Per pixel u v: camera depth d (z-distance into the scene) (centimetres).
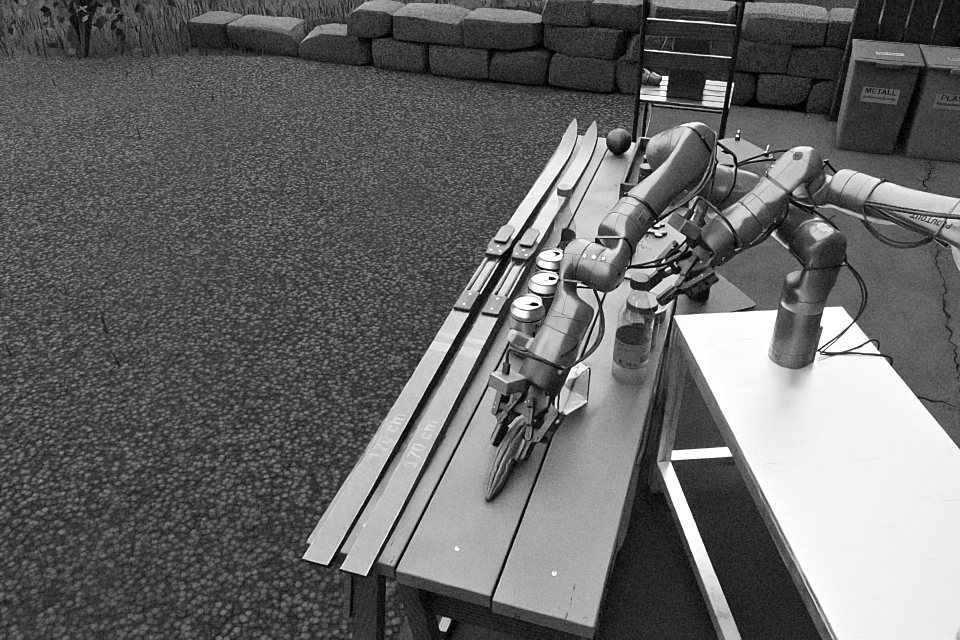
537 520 127.4
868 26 434.0
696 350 189.4
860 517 147.8
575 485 133.5
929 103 408.6
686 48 369.8
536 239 191.2
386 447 138.7
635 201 138.1
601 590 116.7
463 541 124.0
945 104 406.8
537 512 128.8
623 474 135.6
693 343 191.7
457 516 128.1
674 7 472.3
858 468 158.0
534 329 157.5
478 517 128.0
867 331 297.4
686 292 144.6
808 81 470.1
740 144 284.4
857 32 437.0
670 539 218.4
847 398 175.2
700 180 155.1
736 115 476.8
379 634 141.8
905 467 158.2
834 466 158.4
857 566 138.8
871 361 185.9
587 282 133.2
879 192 134.8
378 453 137.7
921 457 160.4
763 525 222.3
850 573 137.6
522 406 135.7
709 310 300.6
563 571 119.4
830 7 481.6
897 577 137.0
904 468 157.9
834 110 461.1
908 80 405.8
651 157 149.8
